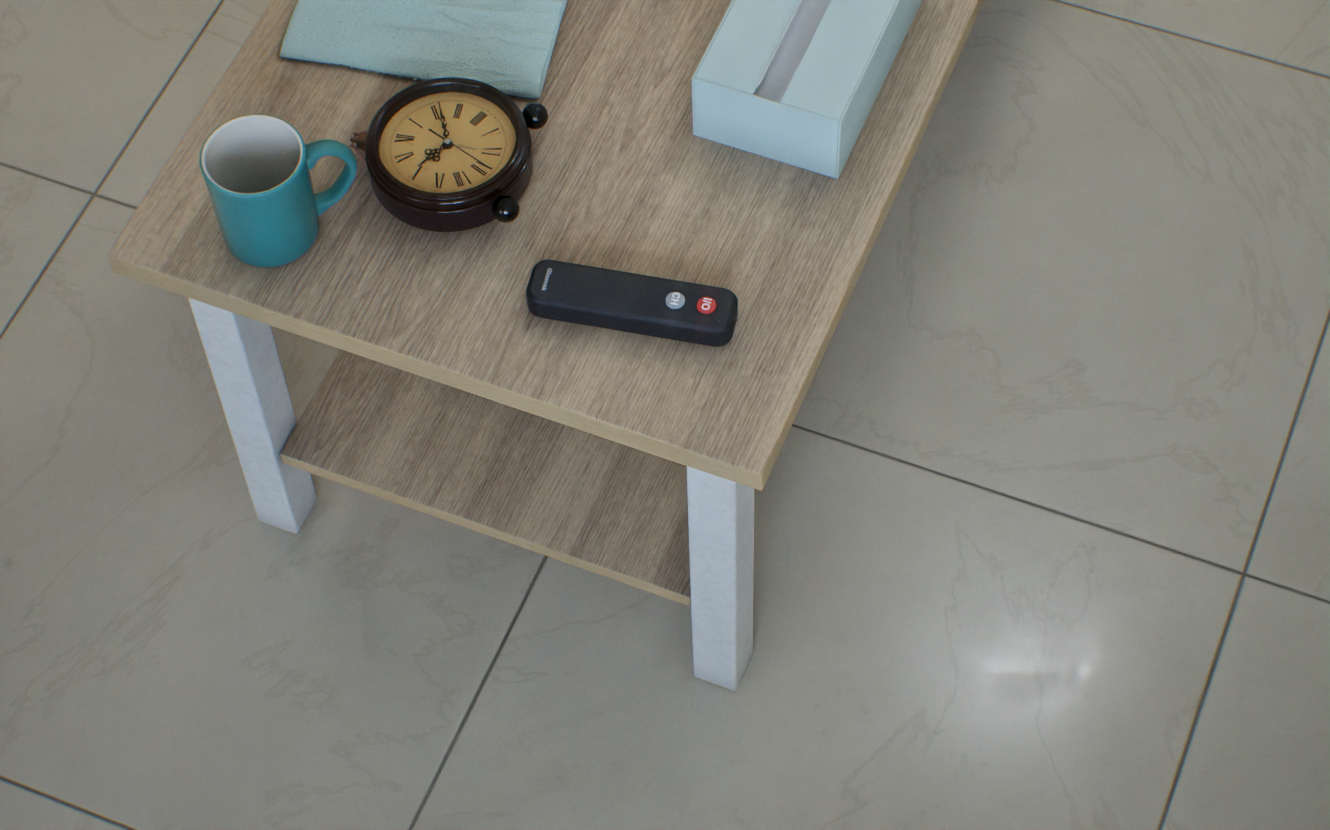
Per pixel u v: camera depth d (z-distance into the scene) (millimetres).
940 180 2569
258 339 2128
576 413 1896
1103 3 2689
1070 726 2239
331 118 2055
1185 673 2263
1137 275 2499
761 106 1970
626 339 1930
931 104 2047
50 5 2732
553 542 2193
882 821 2196
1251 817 2188
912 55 2073
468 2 2104
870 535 2349
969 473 2382
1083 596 2308
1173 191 2553
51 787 2236
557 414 1908
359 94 2068
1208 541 2335
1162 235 2524
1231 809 2192
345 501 2385
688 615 2310
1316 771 2209
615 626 2306
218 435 2429
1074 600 2306
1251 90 2620
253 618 2321
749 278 1957
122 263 1988
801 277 1956
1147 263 2506
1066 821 2191
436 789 2224
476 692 2275
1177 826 2185
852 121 1987
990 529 2349
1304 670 2262
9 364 2481
